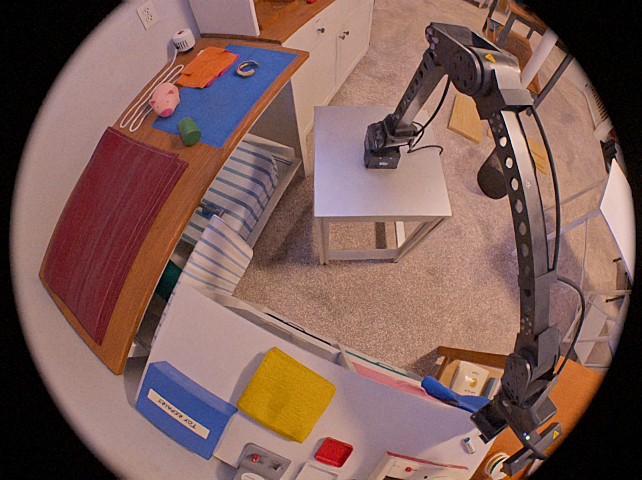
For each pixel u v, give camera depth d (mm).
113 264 540
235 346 502
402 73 1750
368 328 1288
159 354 494
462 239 1397
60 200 615
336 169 791
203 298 529
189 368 488
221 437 409
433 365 1224
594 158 1588
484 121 1630
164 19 635
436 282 1339
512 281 1323
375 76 1735
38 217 532
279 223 1439
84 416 290
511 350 1215
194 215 1069
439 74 373
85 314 510
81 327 523
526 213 258
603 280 1279
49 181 539
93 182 600
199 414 408
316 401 450
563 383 488
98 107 616
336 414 463
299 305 1325
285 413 436
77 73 454
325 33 1030
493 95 248
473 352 888
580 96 1856
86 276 543
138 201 585
